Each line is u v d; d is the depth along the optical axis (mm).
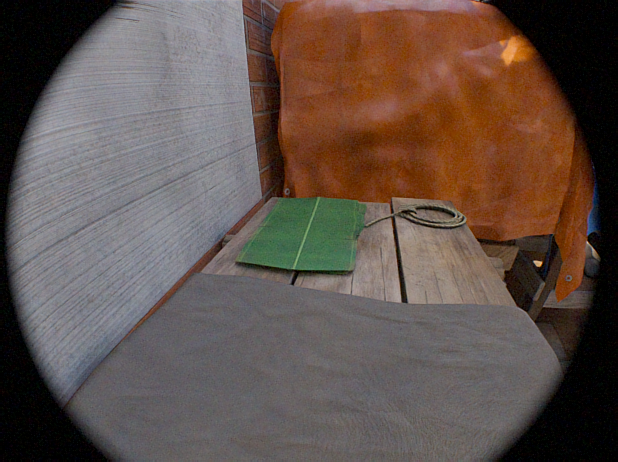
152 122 355
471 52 550
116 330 322
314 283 365
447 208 544
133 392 225
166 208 403
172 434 193
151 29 320
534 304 955
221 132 537
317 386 233
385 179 730
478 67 553
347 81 642
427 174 682
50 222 232
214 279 378
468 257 402
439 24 544
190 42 405
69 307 256
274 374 245
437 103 589
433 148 653
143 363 254
